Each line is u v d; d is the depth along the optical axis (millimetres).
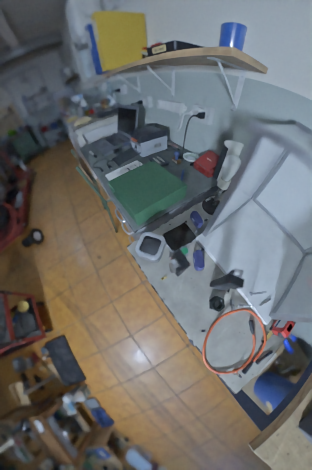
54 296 1035
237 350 262
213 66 266
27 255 1258
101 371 728
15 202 1441
